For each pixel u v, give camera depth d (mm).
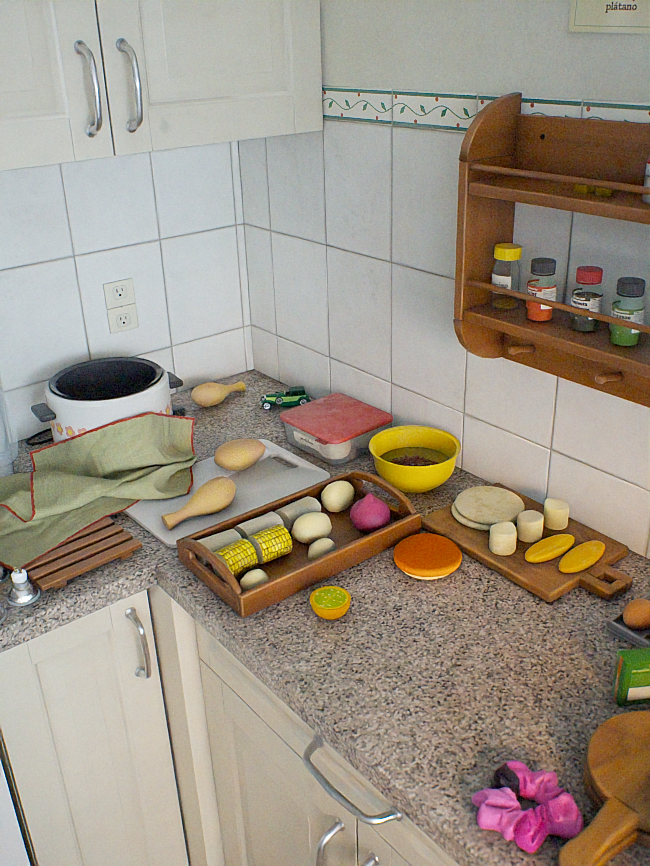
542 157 1276
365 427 1681
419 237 1561
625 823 864
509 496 1472
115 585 1347
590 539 1380
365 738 1034
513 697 1089
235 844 1595
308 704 1091
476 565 1356
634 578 1310
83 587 1334
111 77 1380
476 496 1474
